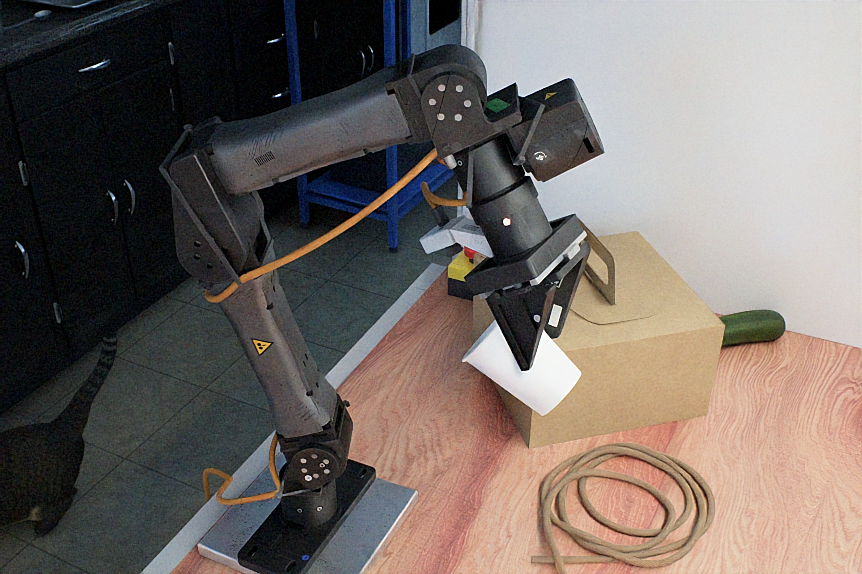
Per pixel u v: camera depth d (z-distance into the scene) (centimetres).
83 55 220.5
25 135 210.9
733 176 131.9
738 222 135.0
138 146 245.5
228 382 247.7
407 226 321.7
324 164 79.9
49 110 216.7
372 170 306.6
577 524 106.6
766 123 126.3
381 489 108.8
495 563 101.7
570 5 130.2
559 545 103.9
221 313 275.5
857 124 121.1
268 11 281.8
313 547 99.9
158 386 245.9
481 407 124.3
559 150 76.8
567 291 86.2
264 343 89.1
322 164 79.9
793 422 121.9
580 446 117.9
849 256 130.1
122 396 242.3
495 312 84.3
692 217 137.7
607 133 137.2
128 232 250.2
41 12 214.8
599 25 129.8
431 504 109.2
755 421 122.0
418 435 119.5
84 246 236.6
